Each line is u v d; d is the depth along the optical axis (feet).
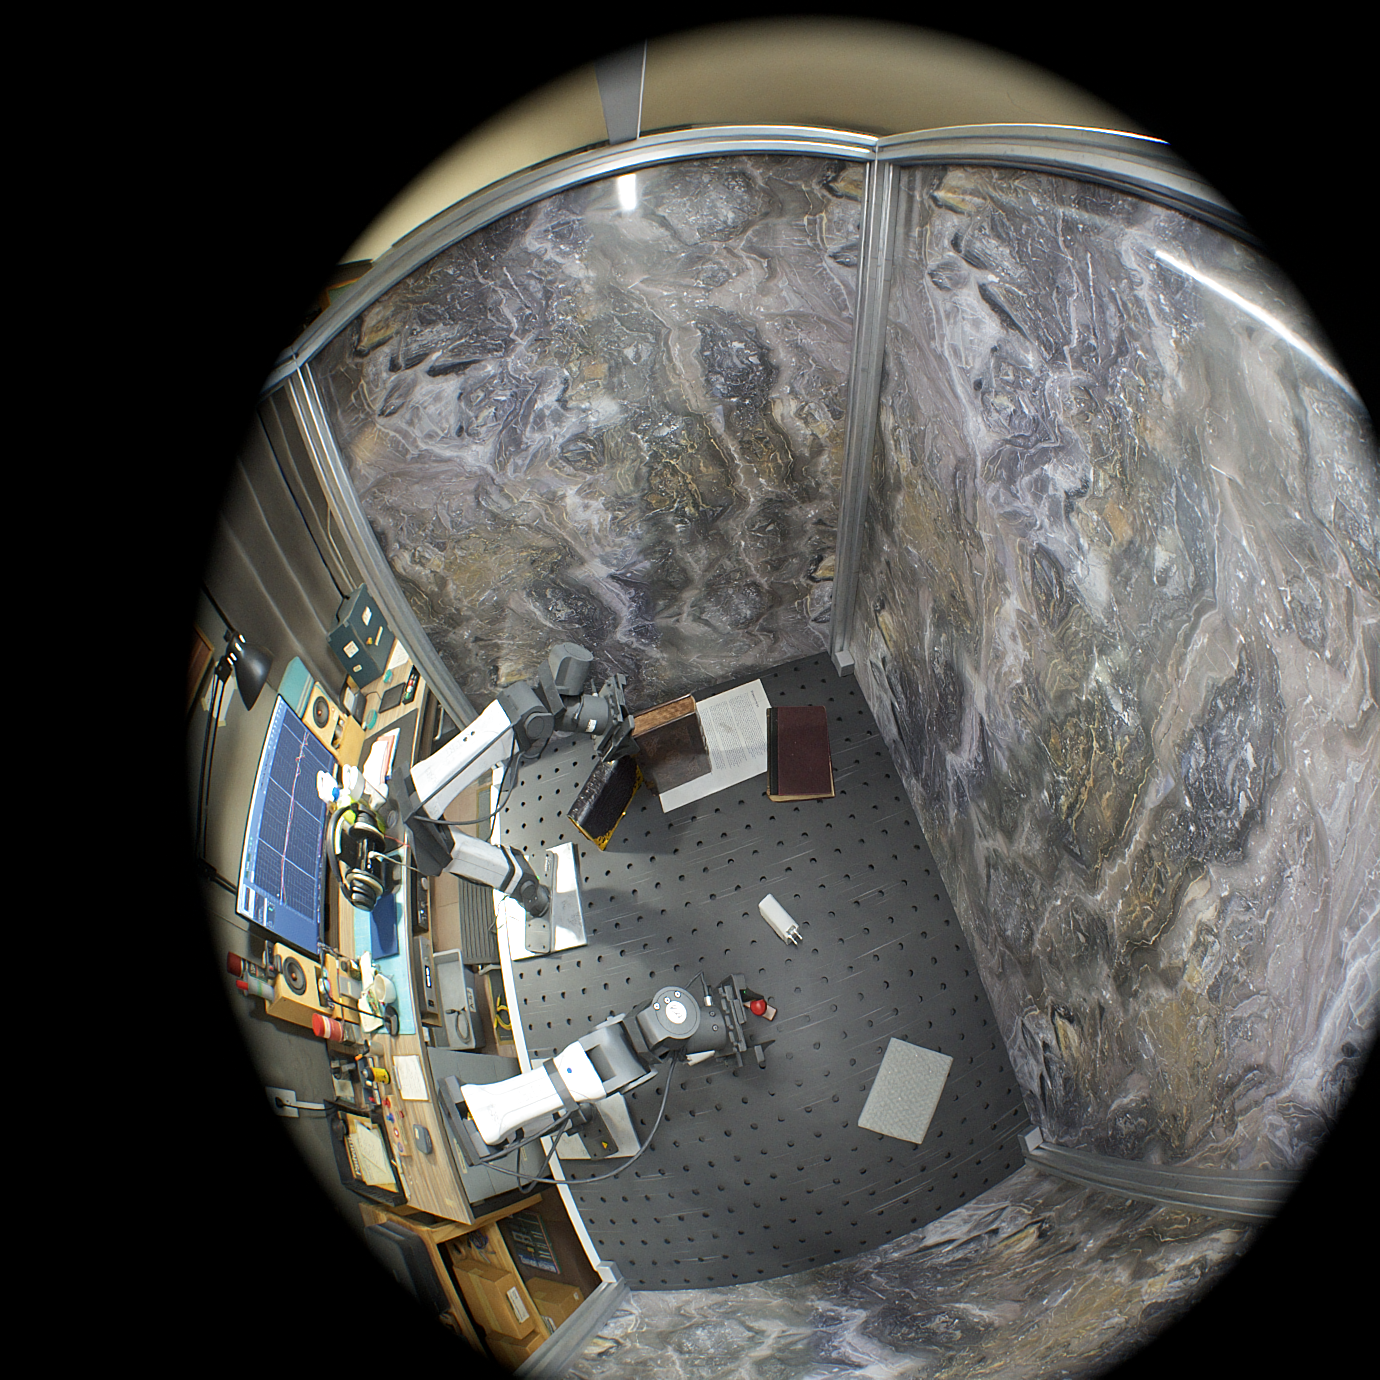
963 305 1.176
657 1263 1.478
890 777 3.228
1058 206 0.532
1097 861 1.408
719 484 2.288
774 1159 1.991
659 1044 1.365
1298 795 0.519
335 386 0.593
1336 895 0.359
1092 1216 0.952
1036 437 1.177
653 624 2.862
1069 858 1.578
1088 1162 1.335
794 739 3.236
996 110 1.448
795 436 2.214
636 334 1.447
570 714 2.102
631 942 2.601
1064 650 1.392
